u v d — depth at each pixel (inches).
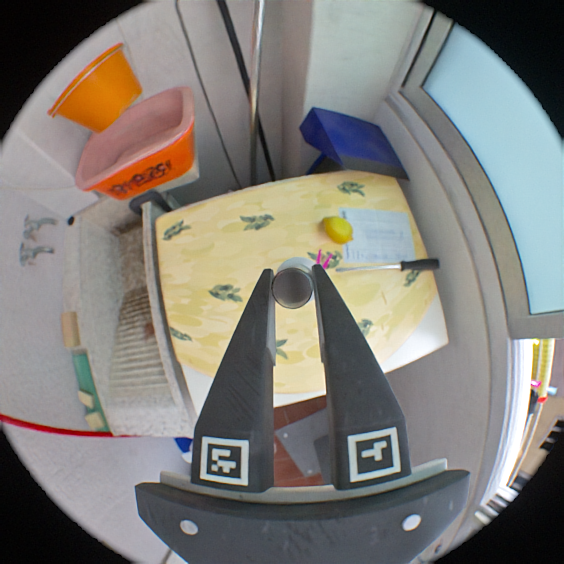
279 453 45.68
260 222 18.86
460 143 11.88
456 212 15.54
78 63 6.31
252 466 2.20
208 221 18.89
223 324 17.59
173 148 17.53
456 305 18.01
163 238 18.52
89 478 11.96
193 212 19.03
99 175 15.38
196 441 2.44
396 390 35.38
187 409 19.27
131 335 25.37
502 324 12.14
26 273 13.81
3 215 8.97
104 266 27.34
